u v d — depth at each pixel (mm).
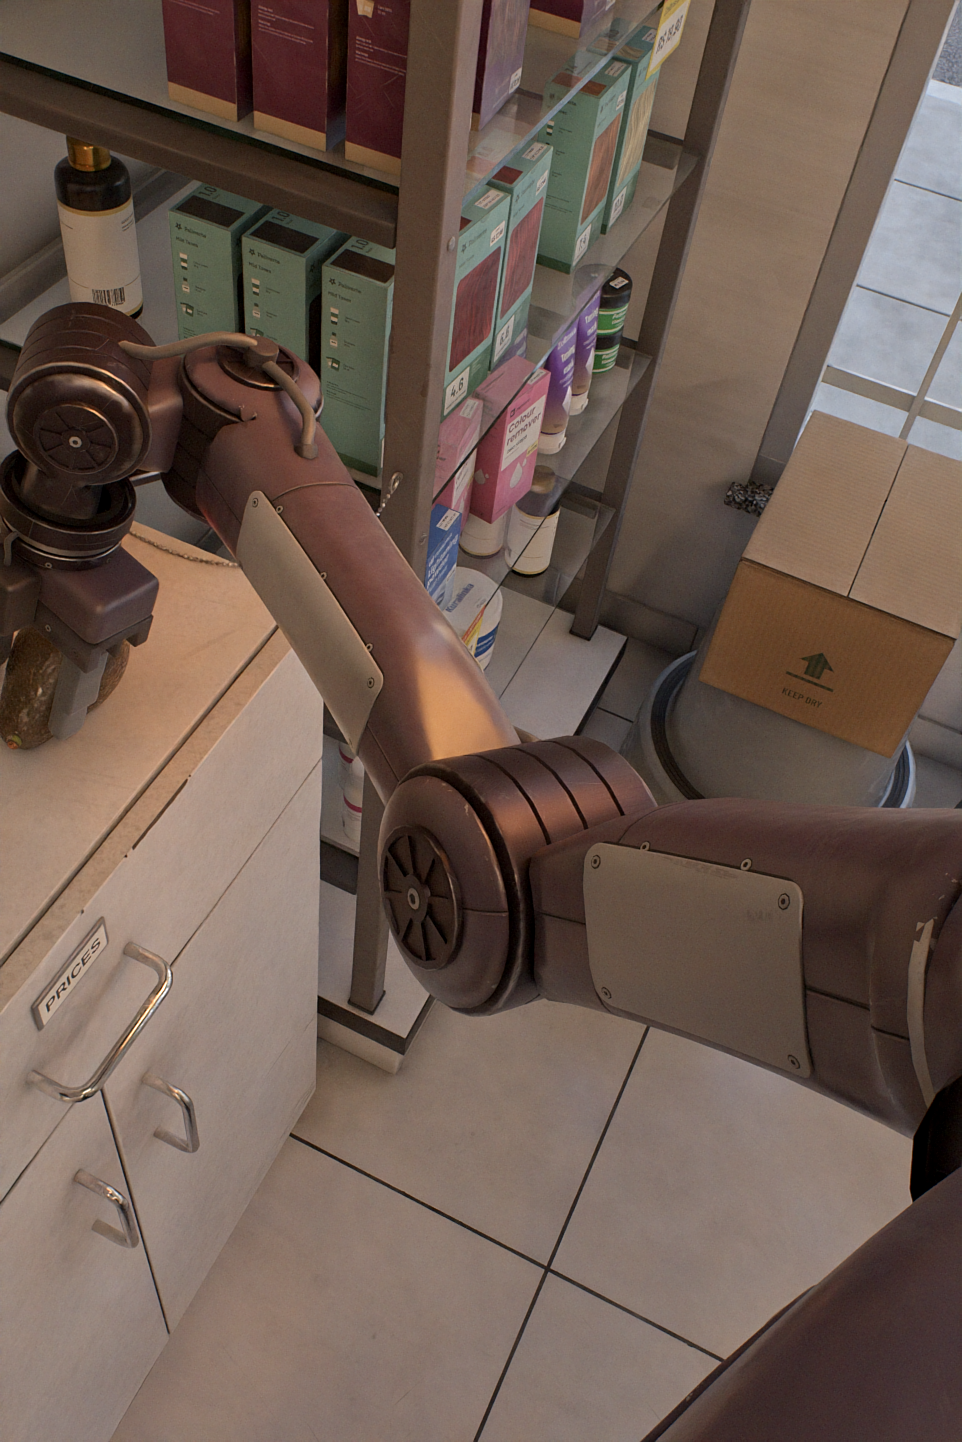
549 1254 1477
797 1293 1476
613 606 2085
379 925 1352
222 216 886
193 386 601
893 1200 1556
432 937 462
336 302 876
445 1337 1410
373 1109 1565
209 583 888
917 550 1383
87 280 1023
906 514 1420
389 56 740
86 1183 872
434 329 809
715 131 1342
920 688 1363
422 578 998
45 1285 905
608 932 400
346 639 528
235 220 885
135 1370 1229
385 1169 1520
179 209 887
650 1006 390
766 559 1350
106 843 751
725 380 1728
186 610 870
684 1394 1397
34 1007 708
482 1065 1615
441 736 502
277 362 618
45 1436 1045
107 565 677
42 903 719
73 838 748
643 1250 1490
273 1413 1347
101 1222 950
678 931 372
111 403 589
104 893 739
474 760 467
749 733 1542
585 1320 1435
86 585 662
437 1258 1462
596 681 1866
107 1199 870
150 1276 1147
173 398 606
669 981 379
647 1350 1422
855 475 1456
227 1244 1449
